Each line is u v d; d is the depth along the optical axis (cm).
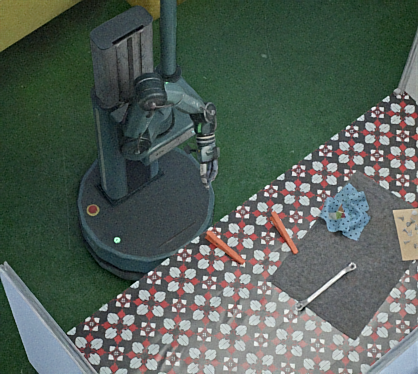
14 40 468.9
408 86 368.0
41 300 412.8
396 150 359.9
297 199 349.8
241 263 337.3
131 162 388.6
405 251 341.2
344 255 340.1
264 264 338.3
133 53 333.8
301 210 347.9
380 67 470.1
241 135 451.2
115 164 381.9
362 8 485.4
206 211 406.0
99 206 405.6
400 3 487.5
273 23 479.8
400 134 362.9
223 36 475.6
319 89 463.6
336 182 353.3
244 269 337.2
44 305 411.9
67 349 251.1
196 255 339.0
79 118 452.8
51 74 463.1
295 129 453.4
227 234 342.9
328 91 463.2
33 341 286.5
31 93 458.1
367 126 364.1
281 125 454.2
